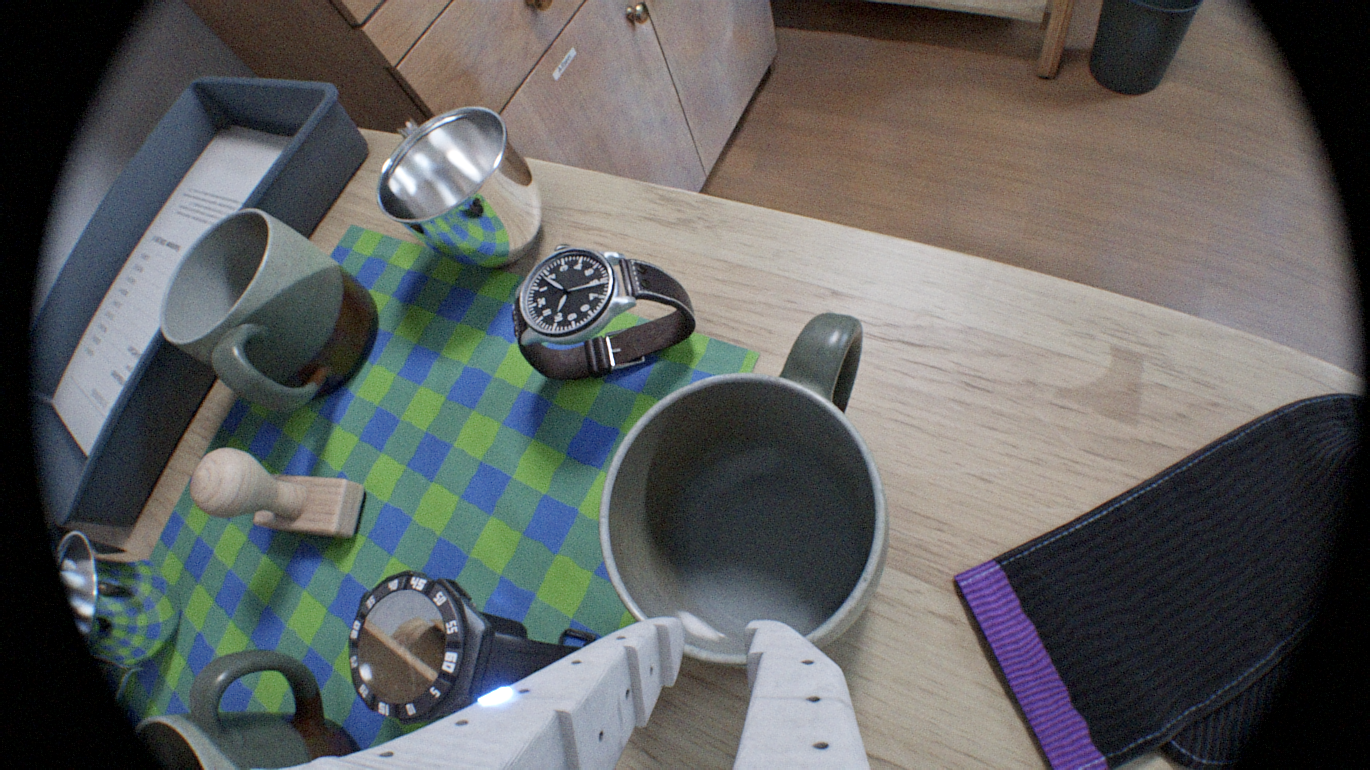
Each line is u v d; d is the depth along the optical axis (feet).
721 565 0.748
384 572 0.884
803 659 0.263
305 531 0.885
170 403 1.089
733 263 0.952
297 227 1.234
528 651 0.603
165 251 1.415
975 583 0.668
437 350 1.034
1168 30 3.450
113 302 1.407
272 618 0.903
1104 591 0.622
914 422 0.777
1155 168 3.792
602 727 0.257
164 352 1.045
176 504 1.071
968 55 4.605
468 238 0.927
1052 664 0.603
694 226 1.003
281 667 0.670
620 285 0.761
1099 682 0.578
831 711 0.216
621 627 0.763
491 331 1.019
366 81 2.186
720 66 4.080
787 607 0.708
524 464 0.897
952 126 4.356
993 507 0.710
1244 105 3.791
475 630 0.580
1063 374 0.750
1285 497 0.596
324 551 0.928
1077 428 0.719
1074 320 0.774
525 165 0.970
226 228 0.951
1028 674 0.610
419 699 0.550
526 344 0.771
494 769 0.188
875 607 0.700
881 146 4.444
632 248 1.018
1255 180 3.554
